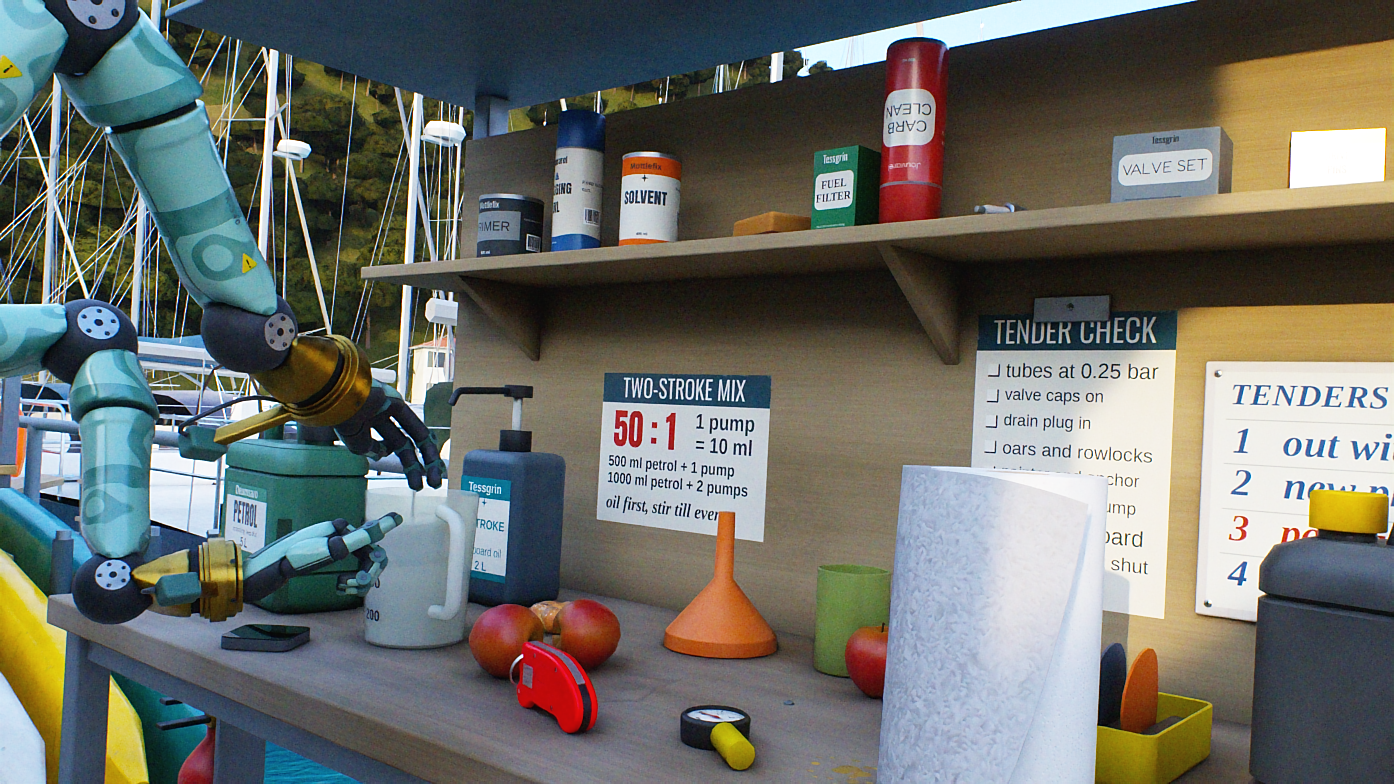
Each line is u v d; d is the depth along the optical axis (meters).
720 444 1.430
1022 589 0.669
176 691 1.179
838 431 1.316
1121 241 1.025
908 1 1.304
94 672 1.339
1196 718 0.863
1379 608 0.628
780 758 0.842
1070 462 1.134
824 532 1.322
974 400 1.205
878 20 1.369
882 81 1.301
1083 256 1.120
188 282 0.663
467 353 1.772
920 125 1.134
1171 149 0.963
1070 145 1.152
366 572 0.891
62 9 0.548
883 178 1.153
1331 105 0.997
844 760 0.845
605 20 1.417
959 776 0.653
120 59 0.579
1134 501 1.092
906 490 0.758
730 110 1.446
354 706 0.926
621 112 1.575
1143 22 1.109
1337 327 0.986
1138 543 1.087
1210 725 0.892
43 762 1.794
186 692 1.164
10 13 0.533
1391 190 0.810
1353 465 0.966
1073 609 0.698
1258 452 1.015
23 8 0.537
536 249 1.574
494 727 0.886
